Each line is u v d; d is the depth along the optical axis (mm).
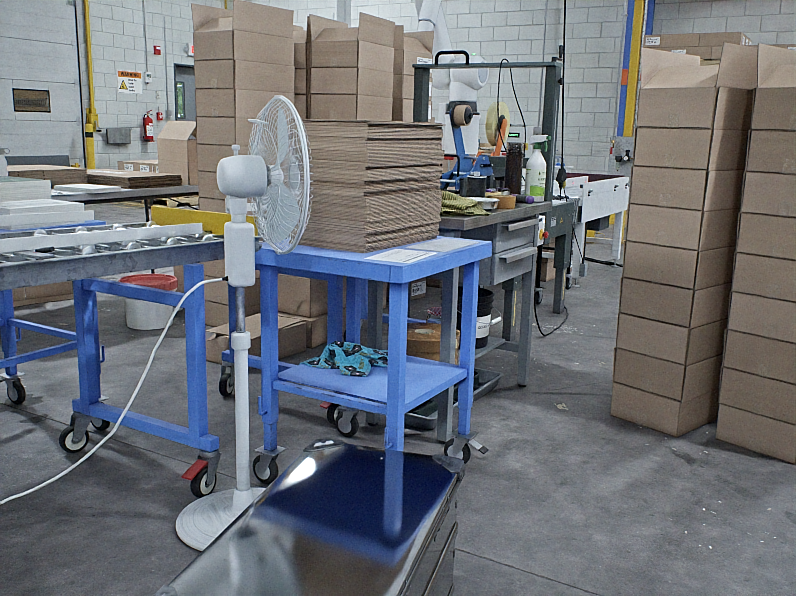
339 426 3002
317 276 3074
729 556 2233
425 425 3088
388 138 2342
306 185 2000
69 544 2201
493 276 3152
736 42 9142
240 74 4154
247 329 3923
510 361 4039
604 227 6546
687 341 3005
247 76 4196
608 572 2134
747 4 9955
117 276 5928
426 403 3382
